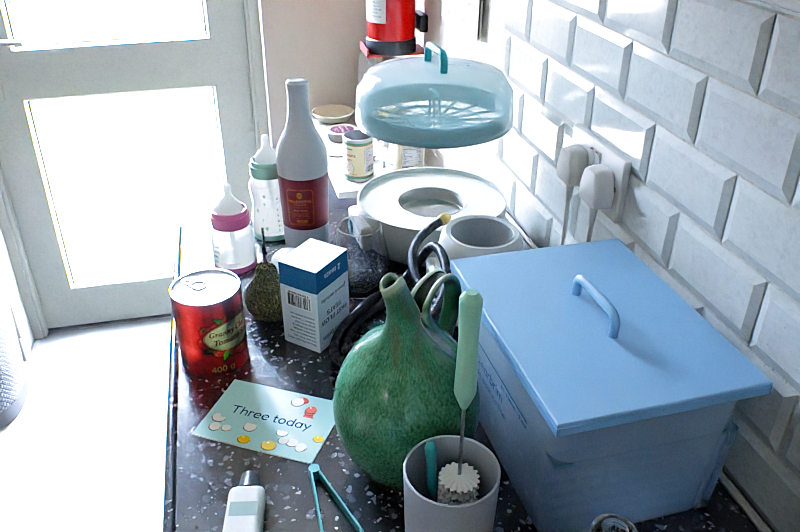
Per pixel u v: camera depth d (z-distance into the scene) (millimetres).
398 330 688
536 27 1116
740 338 737
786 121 635
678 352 687
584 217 1035
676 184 807
